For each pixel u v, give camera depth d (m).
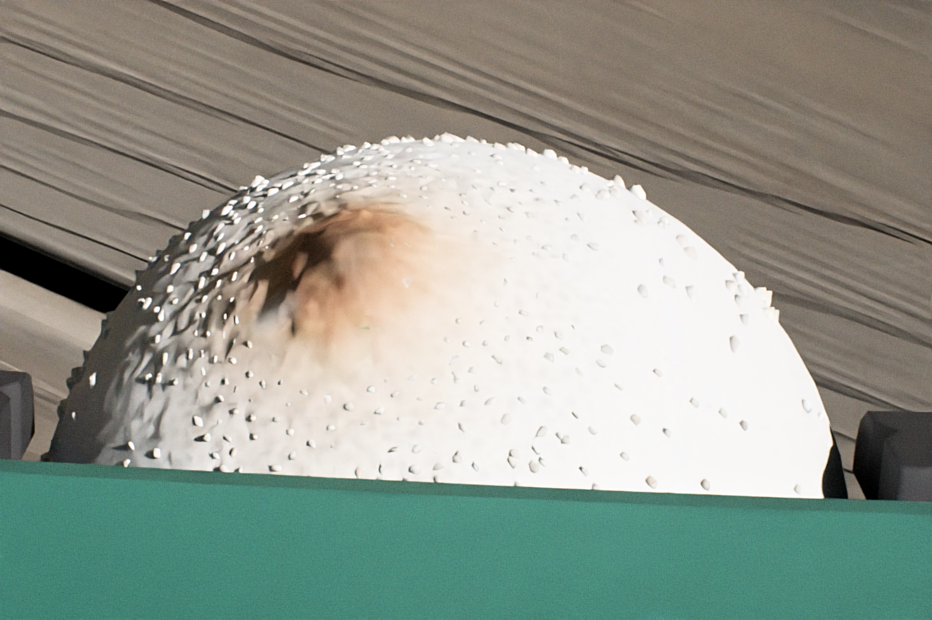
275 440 0.161
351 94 0.283
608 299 0.166
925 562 0.123
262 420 0.161
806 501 0.134
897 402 0.281
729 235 0.277
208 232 0.180
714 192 0.274
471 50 0.275
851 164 0.267
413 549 0.122
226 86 0.288
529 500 0.130
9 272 0.321
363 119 0.284
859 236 0.271
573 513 0.128
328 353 0.160
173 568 0.117
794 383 0.178
